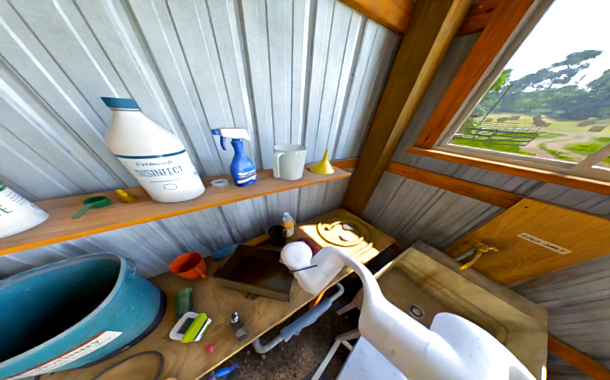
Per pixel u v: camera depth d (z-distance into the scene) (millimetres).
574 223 555
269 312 612
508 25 519
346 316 1235
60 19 282
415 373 205
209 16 370
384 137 843
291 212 1073
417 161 924
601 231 521
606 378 647
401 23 592
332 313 1247
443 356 207
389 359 229
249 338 540
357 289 1431
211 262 789
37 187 395
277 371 955
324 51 548
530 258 672
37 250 475
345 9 501
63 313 497
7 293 403
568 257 593
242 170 476
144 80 379
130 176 480
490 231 740
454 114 701
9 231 284
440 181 835
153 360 480
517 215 654
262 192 495
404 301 928
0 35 265
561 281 668
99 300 569
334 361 1008
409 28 608
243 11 391
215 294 658
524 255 683
